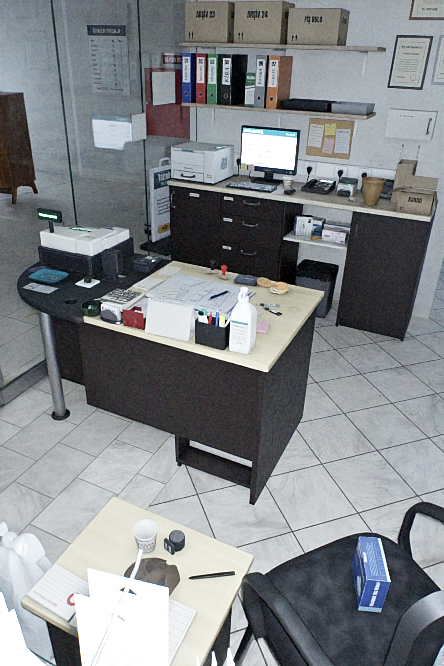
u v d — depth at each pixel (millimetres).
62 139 7752
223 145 3827
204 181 3714
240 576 1419
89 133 7497
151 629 420
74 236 2542
